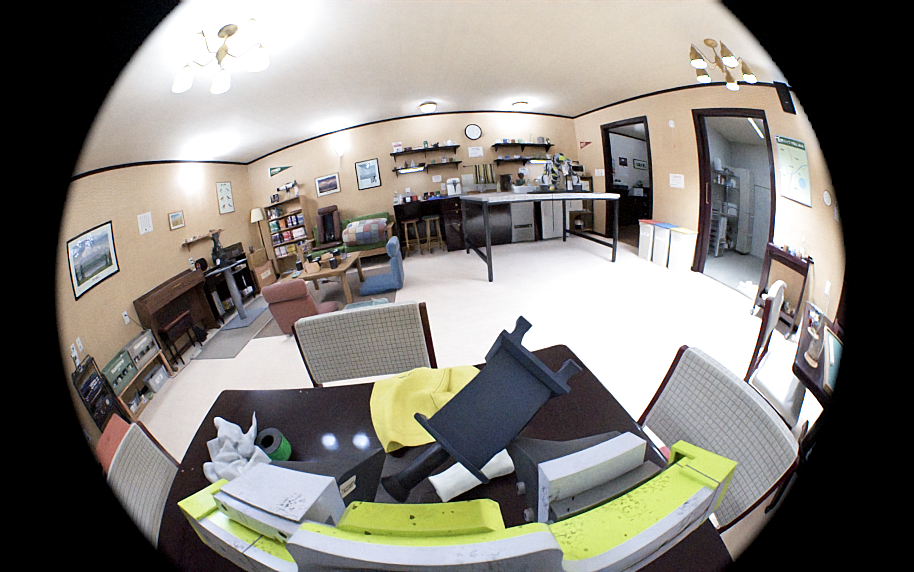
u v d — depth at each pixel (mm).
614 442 61
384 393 480
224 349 1697
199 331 1831
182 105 685
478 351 1499
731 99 647
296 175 3486
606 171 3350
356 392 490
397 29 1089
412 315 714
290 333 1870
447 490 248
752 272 1678
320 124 2812
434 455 105
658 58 944
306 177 3538
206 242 2301
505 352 121
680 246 1970
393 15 898
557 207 3769
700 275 1946
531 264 2900
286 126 2407
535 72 1976
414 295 2437
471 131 3642
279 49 848
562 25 979
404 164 3642
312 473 66
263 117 1842
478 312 1965
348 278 3253
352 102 2379
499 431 100
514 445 98
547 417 377
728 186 2061
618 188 4500
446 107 3232
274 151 3203
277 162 3314
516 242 4023
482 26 1137
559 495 52
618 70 1498
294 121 2353
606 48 1146
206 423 338
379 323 712
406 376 531
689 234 1851
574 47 1287
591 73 1753
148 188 1040
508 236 3884
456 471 269
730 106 720
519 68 1909
